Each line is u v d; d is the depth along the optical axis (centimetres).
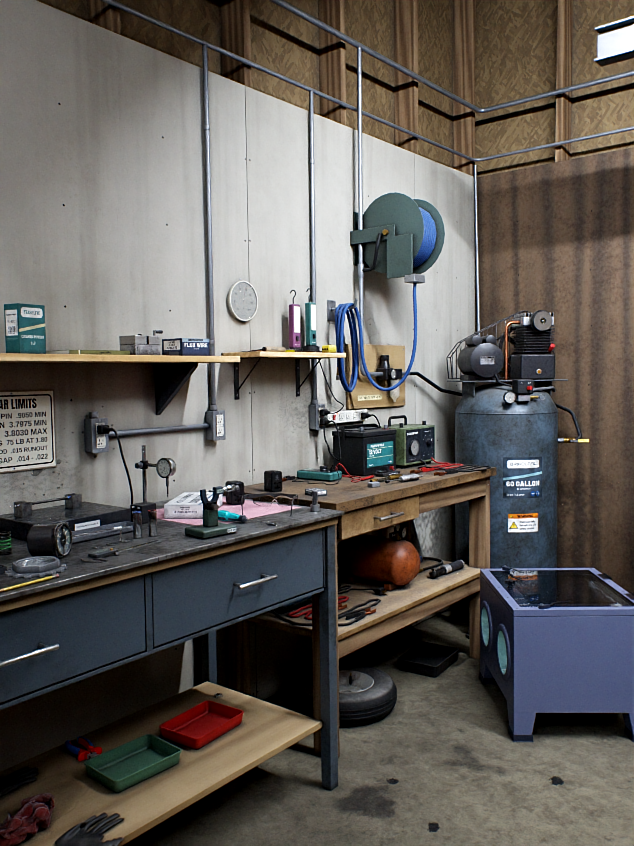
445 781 255.4
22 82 228.1
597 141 413.3
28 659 166.7
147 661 270.3
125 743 229.4
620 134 405.9
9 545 194.6
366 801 244.2
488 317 444.6
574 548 421.1
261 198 307.5
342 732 290.3
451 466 357.9
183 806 205.3
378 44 387.3
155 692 273.6
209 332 286.5
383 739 284.5
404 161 386.5
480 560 357.4
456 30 441.8
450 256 425.1
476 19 452.4
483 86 451.9
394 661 360.1
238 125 296.5
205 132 281.3
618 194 396.1
